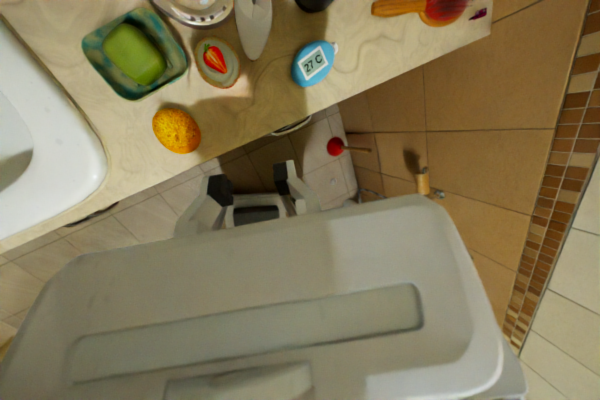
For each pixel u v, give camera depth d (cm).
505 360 6.6
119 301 7.9
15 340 7.3
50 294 8.3
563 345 60.0
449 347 5.9
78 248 110.8
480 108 51.6
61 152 28.4
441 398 5.6
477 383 5.5
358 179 143.3
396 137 86.0
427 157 75.5
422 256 7.4
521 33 39.1
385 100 82.0
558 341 60.8
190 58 30.1
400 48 38.5
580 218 43.5
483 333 6.0
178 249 8.7
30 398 6.4
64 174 29.5
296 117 37.9
